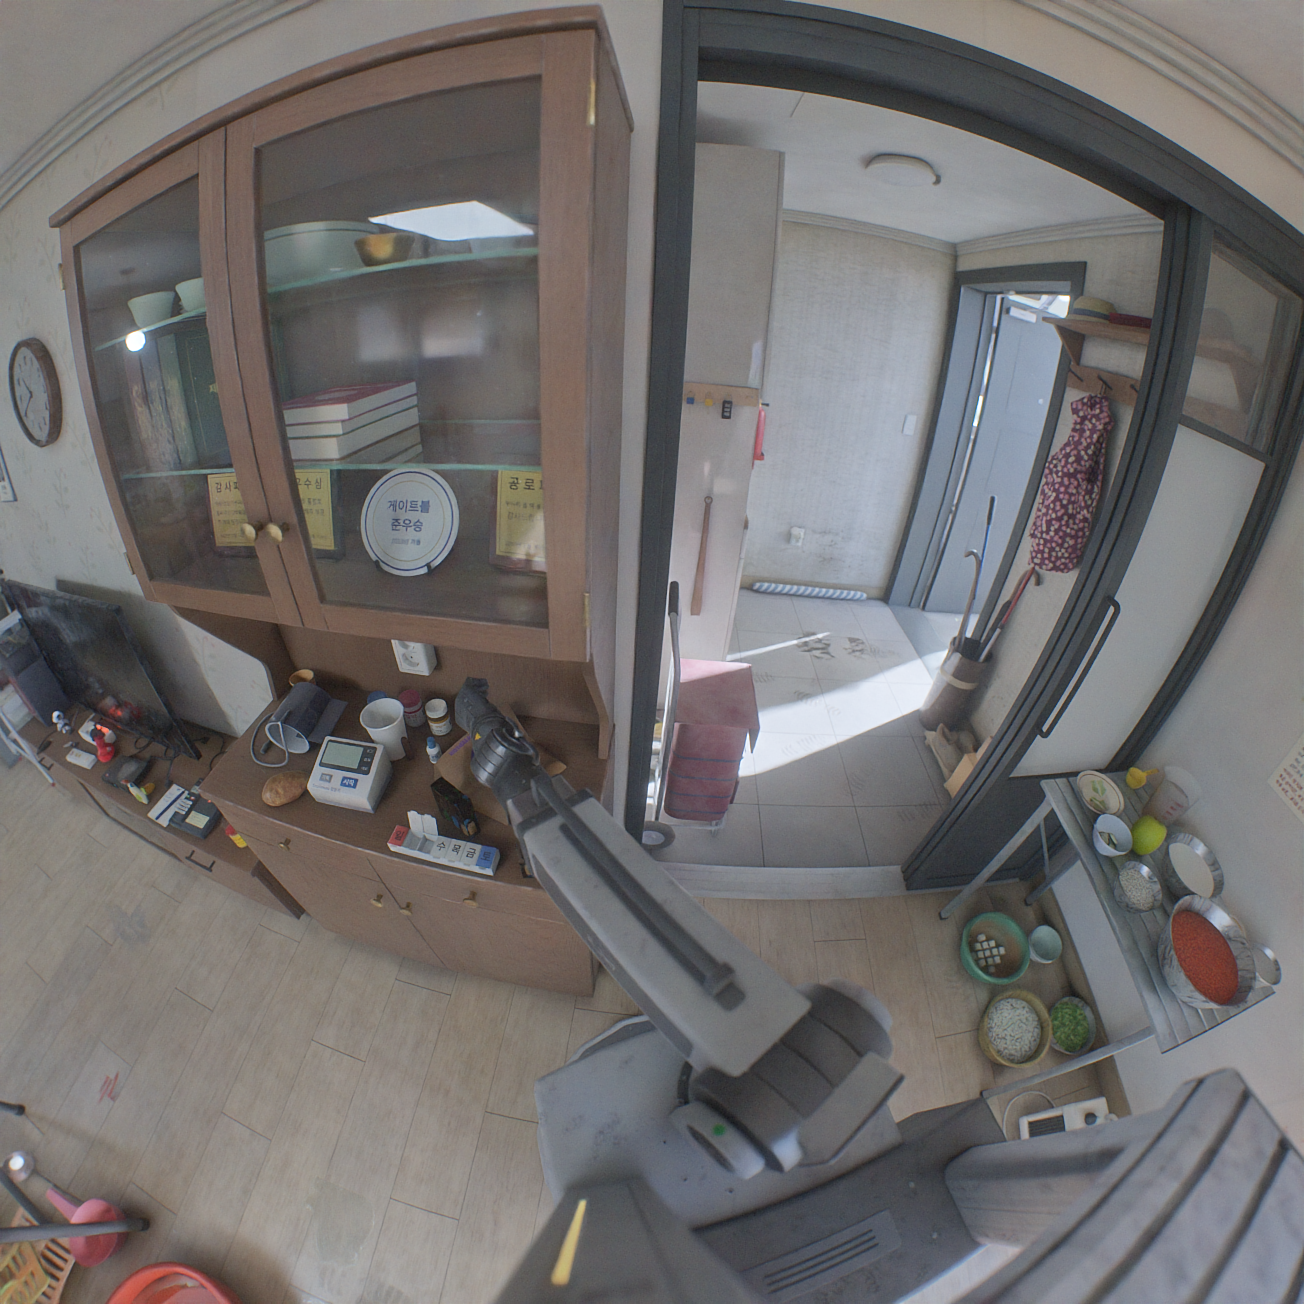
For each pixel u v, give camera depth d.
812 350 2.441
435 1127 0.750
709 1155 0.230
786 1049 0.264
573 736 0.999
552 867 0.441
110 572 1.055
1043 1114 0.552
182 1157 0.454
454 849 0.725
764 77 0.515
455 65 0.277
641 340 0.664
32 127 0.337
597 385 0.473
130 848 1.236
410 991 1.085
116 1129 0.429
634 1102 0.331
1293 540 0.509
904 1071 0.850
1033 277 1.450
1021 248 1.485
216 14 0.330
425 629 0.588
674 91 0.467
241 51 0.405
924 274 2.118
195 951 1.002
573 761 0.940
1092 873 0.708
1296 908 0.334
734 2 0.379
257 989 0.969
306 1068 0.807
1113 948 0.823
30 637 1.093
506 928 0.845
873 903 1.355
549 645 0.577
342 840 0.732
